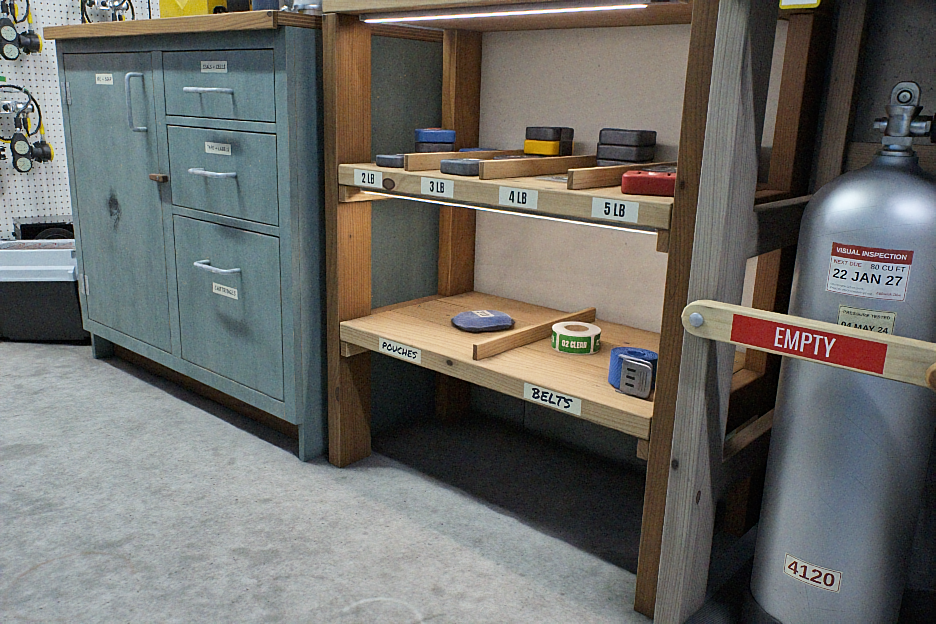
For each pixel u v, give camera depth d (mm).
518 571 1331
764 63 979
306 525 1452
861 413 939
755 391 1355
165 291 1930
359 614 1208
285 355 1645
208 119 1679
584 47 1585
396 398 1882
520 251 1780
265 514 1486
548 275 1741
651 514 1185
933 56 1209
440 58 1774
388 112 1690
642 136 1417
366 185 1469
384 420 1865
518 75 1701
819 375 960
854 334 876
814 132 1325
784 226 1152
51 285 2349
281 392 1679
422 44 1725
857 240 903
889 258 890
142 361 2239
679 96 1473
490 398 1931
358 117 1531
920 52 1219
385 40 1646
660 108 1502
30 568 1299
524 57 1683
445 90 1733
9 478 1593
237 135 1621
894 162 926
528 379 1299
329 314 1609
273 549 1373
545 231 1726
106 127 1980
